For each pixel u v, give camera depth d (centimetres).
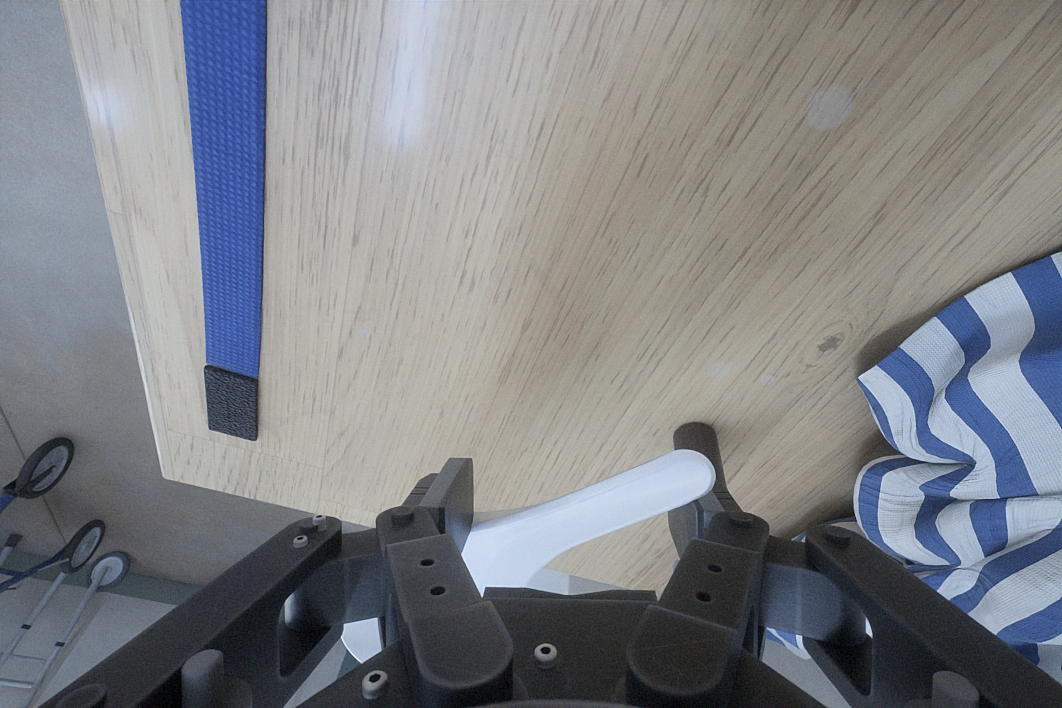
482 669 6.6
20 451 184.1
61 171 114.1
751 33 16.0
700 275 21.6
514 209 20.4
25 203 120.0
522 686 7.2
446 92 17.8
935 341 21.4
